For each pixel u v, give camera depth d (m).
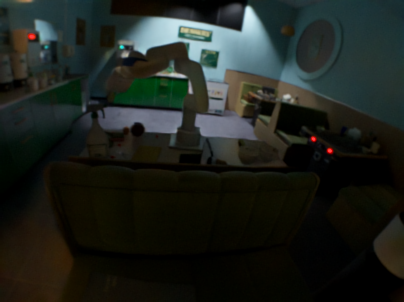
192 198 0.679
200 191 0.668
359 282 0.576
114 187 0.595
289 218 0.846
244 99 4.795
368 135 2.177
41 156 1.776
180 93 4.110
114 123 3.136
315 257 1.301
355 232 1.358
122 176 0.605
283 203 0.807
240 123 4.311
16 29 1.444
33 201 1.255
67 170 0.553
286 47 4.568
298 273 0.780
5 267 0.715
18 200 1.198
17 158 1.295
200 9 3.832
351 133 2.445
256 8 3.939
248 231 0.823
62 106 2.106
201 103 0.844
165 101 4.135
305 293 0.678
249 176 0.732
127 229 0.677
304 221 1.706
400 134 1.756
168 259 0.796
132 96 3.923
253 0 3.824
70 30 2.676
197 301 0.625
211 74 4.645
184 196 0.671
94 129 0.699
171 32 3.947
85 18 3.100
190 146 1.011
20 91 1.449
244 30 4.196
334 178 2.164
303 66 3.974
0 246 0.807
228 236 0.801
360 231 1.307
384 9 1.768
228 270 0.785
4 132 1.115
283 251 0.920
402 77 1.695
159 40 3.989
